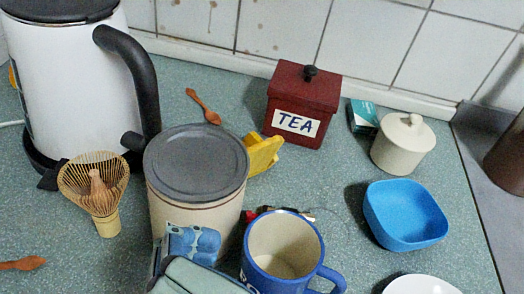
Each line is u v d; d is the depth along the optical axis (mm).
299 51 662
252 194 500
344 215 500
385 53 636
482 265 477
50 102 389
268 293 341
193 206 315
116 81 409
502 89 647
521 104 661
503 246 505
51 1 344
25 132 484
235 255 432
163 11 649
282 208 463
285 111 539
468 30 584
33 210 430
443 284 430
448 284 430
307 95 512
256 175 525
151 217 373
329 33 628
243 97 648
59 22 339
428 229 488
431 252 479
